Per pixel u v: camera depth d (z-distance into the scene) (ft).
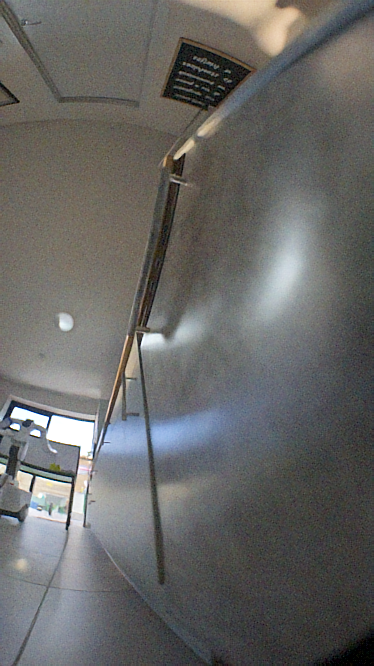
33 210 6.603
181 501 0.385
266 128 0.327
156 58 1.723
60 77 2.621
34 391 10.524
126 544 0.469
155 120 4.672
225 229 0.651
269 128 0.314
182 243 1.158
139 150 5.771
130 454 1.193
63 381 10.157
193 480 0.404
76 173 6.111
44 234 6.999
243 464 0.264
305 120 0.173
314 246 0.244
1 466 14.649
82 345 9.027
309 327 0.243
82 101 3.826
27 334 8.849
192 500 0.340
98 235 7.065
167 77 2.270
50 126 5.204
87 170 6.079
